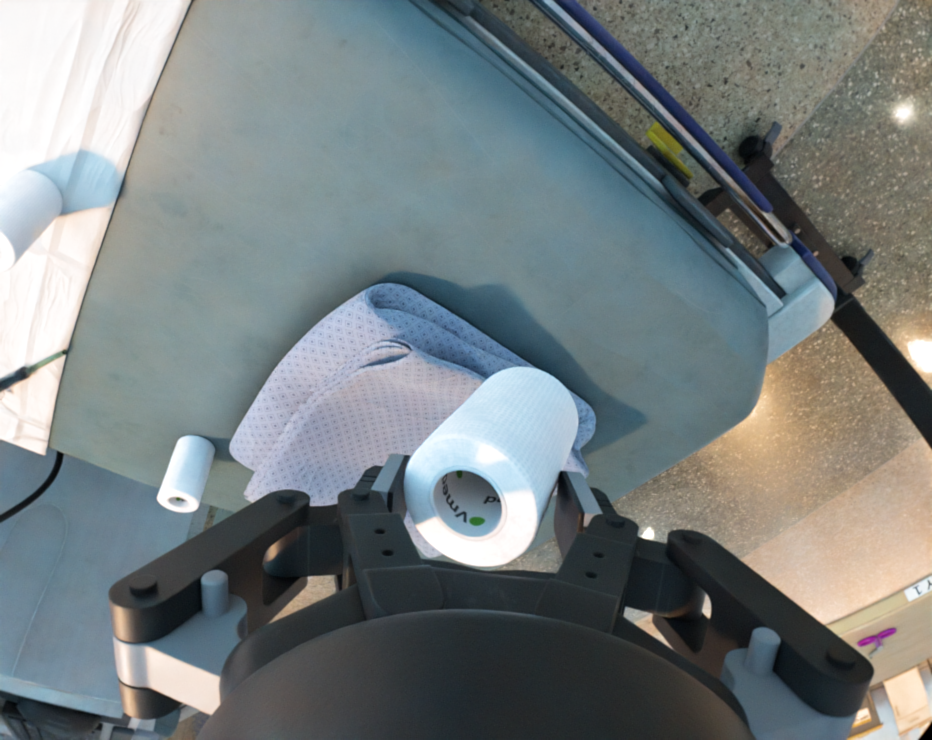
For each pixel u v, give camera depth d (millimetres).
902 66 905
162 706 89
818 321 672
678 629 120
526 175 395
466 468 154
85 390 542
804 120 998
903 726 4581
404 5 334
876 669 745
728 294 494
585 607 83
